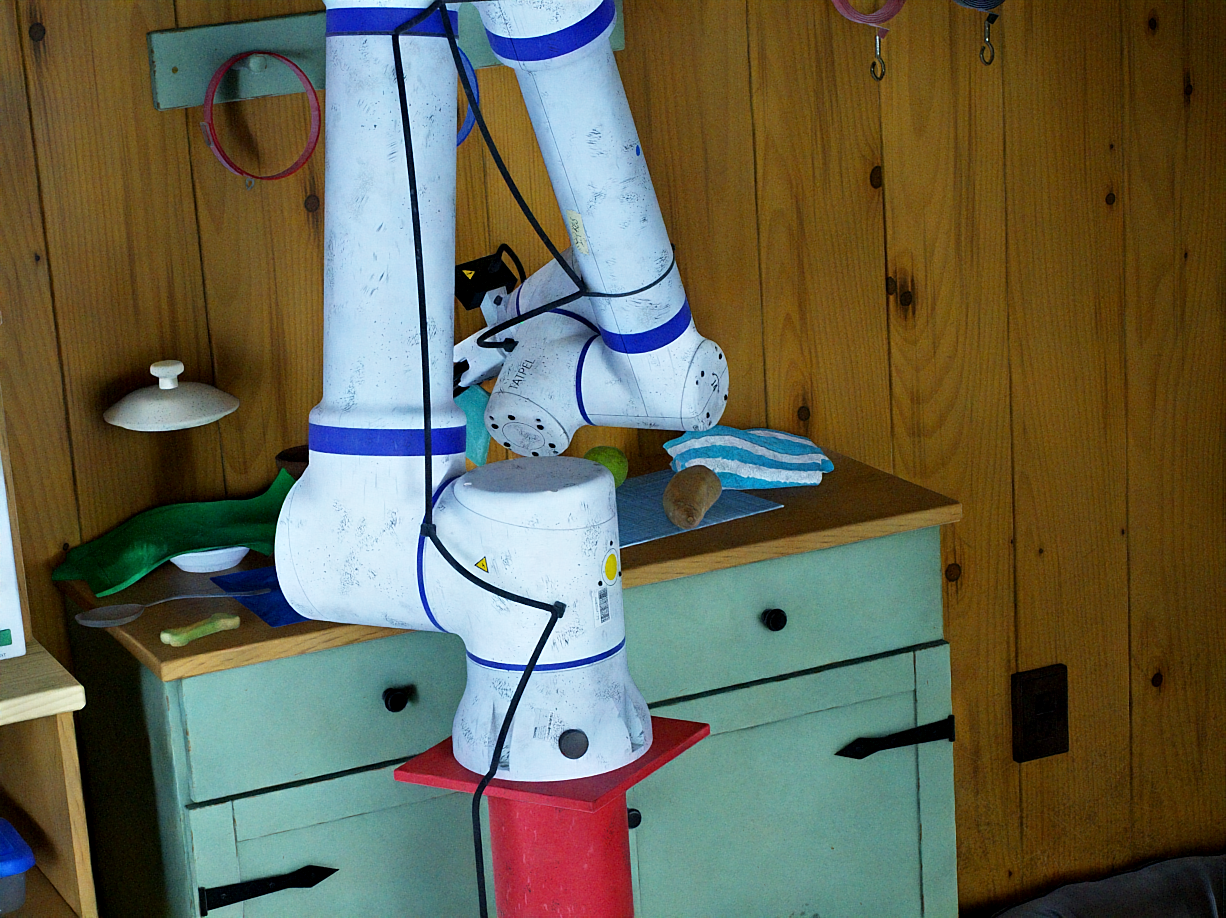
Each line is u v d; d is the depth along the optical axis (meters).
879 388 3.925
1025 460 4.044
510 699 2.888
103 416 3.376
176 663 3.137
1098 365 4.053
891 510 3.464
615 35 3.631
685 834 3.460
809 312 3.855
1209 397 4.139
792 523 3.444
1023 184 3.935
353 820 3.285
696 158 3.737
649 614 3.363
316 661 3.215
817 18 3.755
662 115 3.704
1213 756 4.299
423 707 3.279
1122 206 4.007
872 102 3.816
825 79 3.781
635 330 3.107
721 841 3.482
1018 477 4.047
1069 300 4.008
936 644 3.530
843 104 3.800
